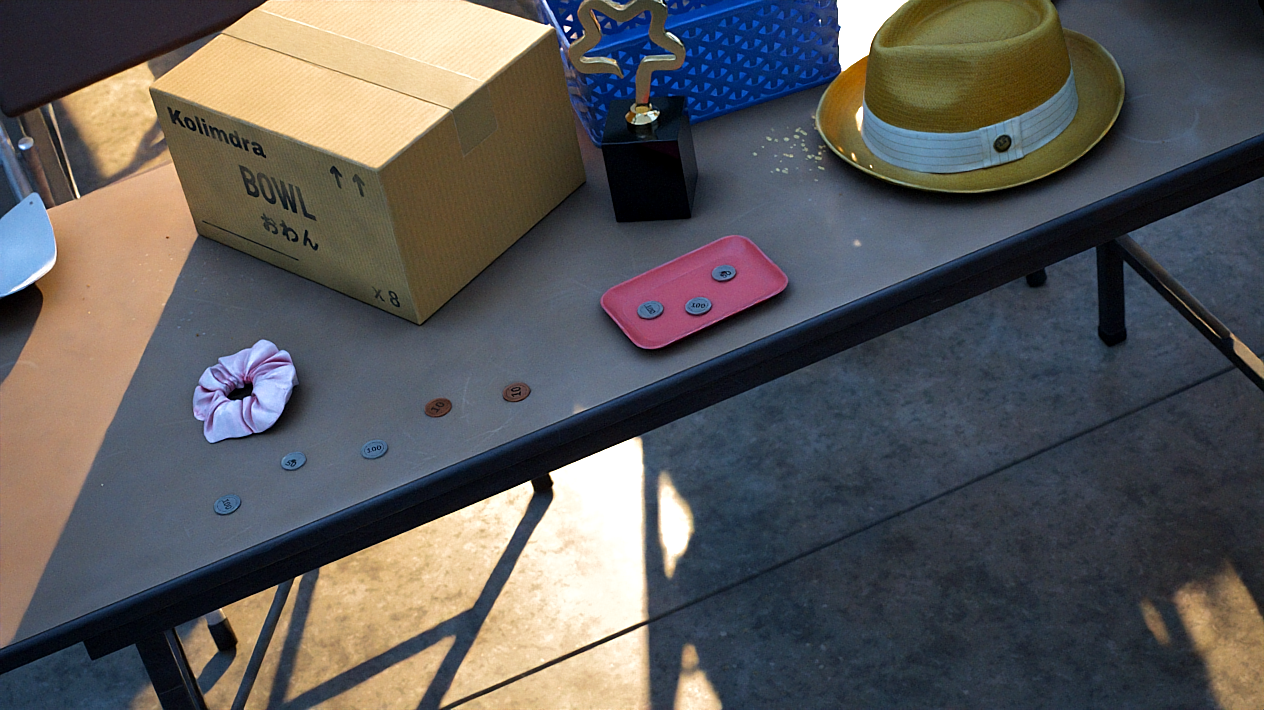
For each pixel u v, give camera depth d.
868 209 2.056
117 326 2.109
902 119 2.063
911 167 2.082
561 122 2.102
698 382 1.935
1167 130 2.073
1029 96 2.048
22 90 2.608
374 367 2.000
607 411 1.913
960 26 2.062
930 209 2.041
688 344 1.953
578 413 1.909
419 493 1.881
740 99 2.203
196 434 1.970
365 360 2.010
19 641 1.810
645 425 1.964
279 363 1.984
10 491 1.953
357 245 2.019
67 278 2.181
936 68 2.032
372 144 1.957
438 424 1.927
